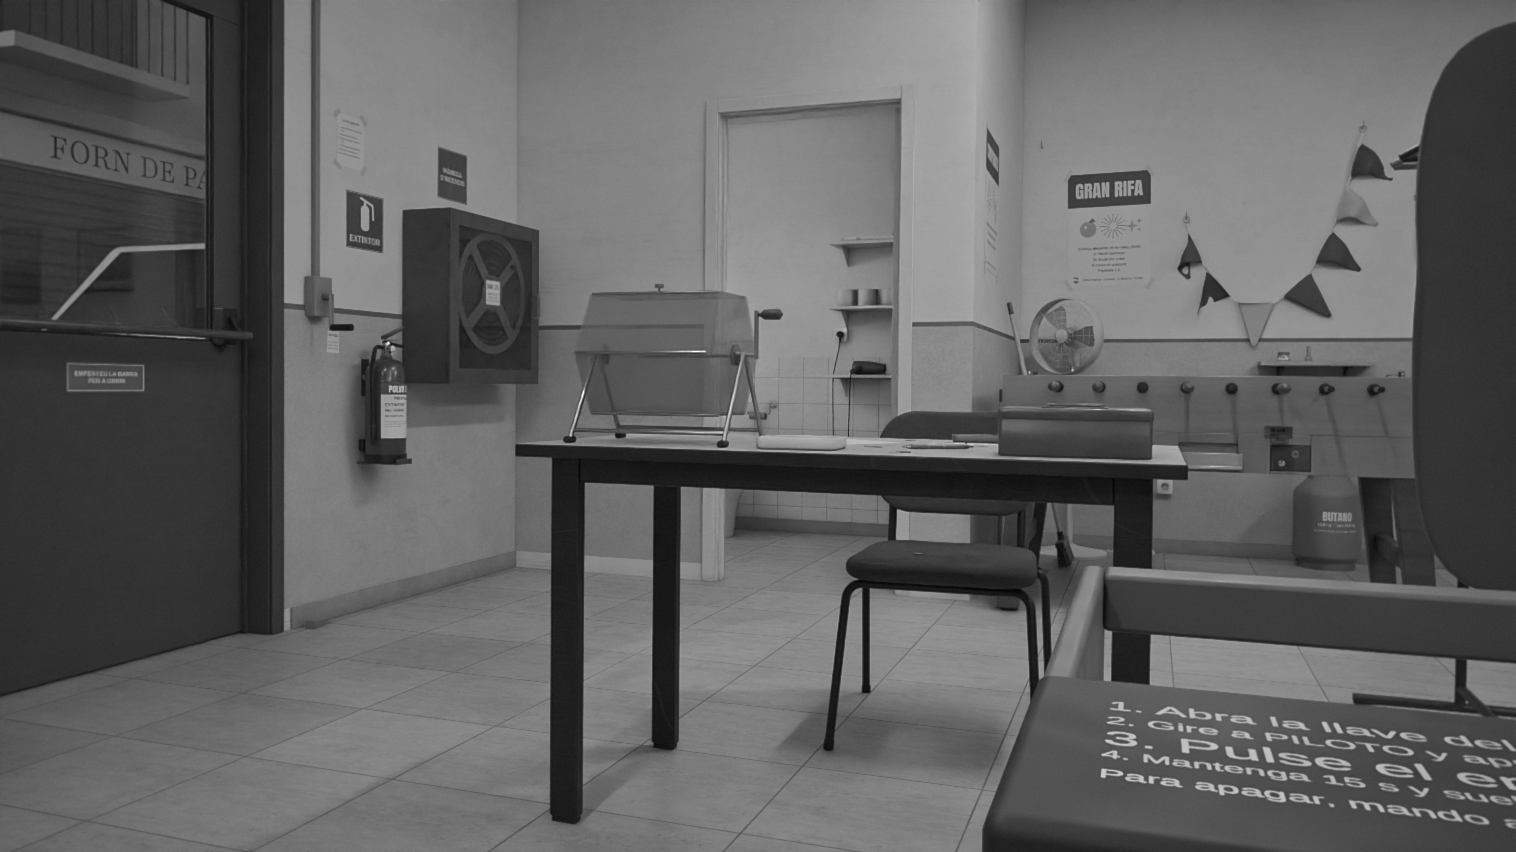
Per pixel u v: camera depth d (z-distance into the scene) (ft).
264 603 12.219
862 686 10.138
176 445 11.431
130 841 6.734
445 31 15.055
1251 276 18.490
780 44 15.351
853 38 15.001
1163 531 19.025
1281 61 18.280
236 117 12.103
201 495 11.743
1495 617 1.692
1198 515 18.832
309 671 10.712
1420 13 17.596
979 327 15.076
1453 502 6.168
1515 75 6.014
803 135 21.067
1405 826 0.771
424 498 14.791
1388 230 17.801
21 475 9.865
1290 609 1.788
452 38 15.207
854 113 20.602
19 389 9.834
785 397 21.277
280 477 12.282
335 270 13.109
